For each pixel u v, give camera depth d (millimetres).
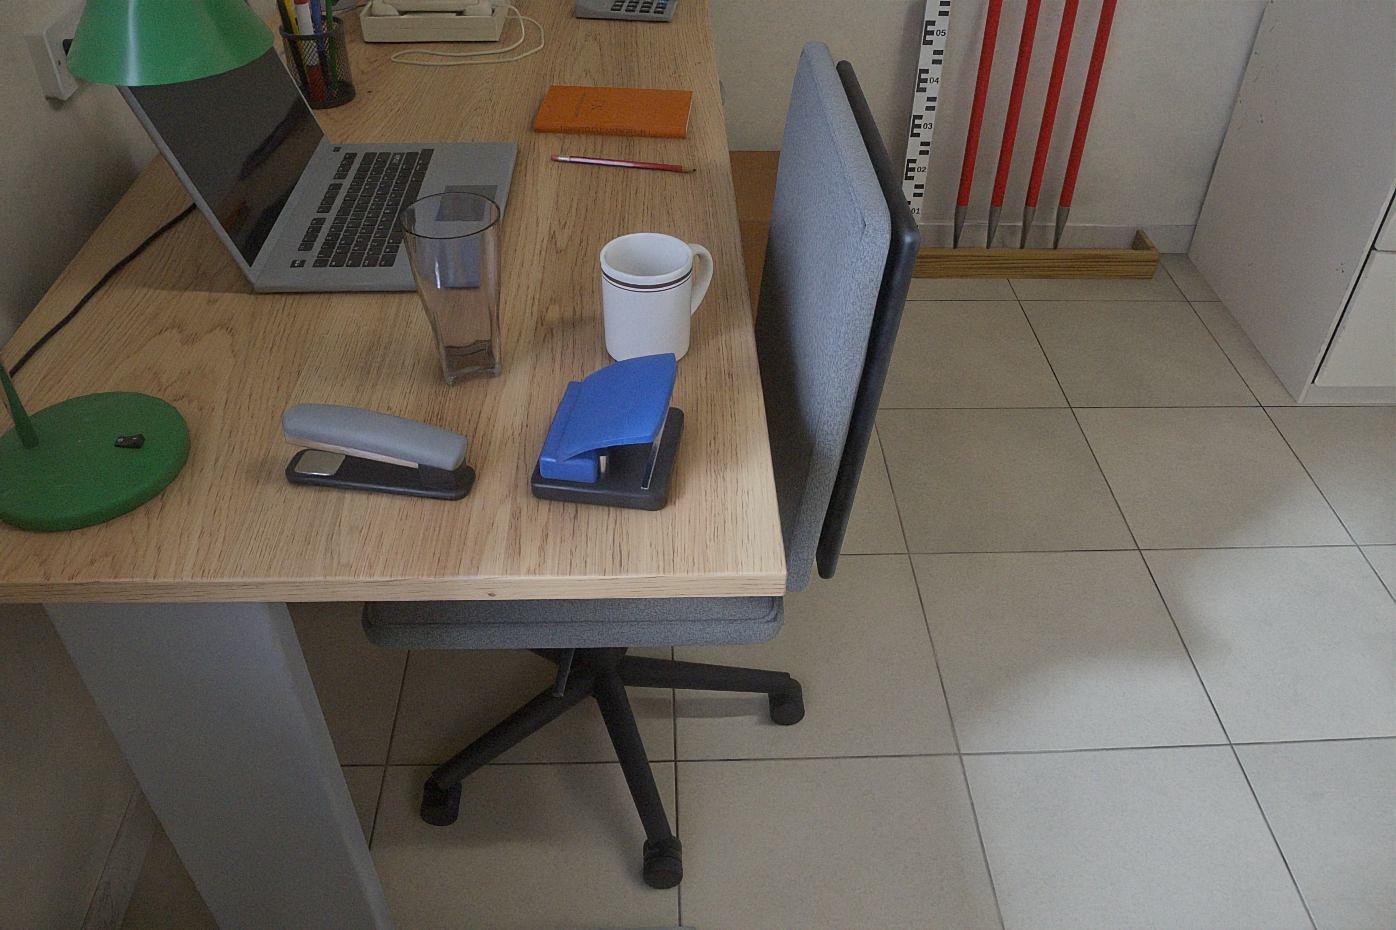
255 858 1085
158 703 924
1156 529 1902
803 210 1072
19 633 1135
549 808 1463
